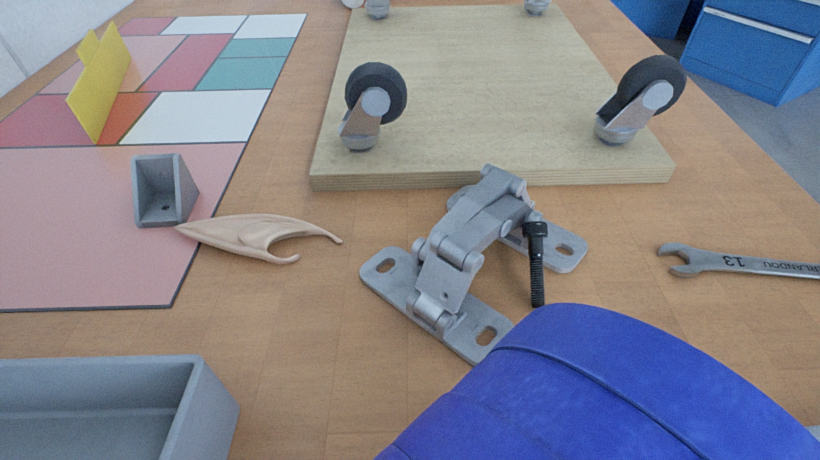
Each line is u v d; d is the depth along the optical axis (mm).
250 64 533
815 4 1890
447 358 249
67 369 193
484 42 527
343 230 325
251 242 302
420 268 274
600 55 538
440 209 339
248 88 488
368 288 285
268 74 513
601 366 116
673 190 351
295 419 225
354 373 243
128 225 331
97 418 223
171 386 207
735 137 404
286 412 228
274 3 700
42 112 457
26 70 522
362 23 580
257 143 410
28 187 366
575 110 409
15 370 193
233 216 319
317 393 235
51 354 255
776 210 332
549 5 618
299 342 258
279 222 317
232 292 285
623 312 269
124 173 378
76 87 397
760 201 340
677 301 274
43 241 320
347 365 246
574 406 111
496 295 280
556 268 290
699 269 285
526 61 487
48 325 269
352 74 324
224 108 457
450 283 243
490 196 270
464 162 353
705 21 2310
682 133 410
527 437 105
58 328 267
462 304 269
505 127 390
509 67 477
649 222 325
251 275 295
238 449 215
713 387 106
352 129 345
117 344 259
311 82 499
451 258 239
